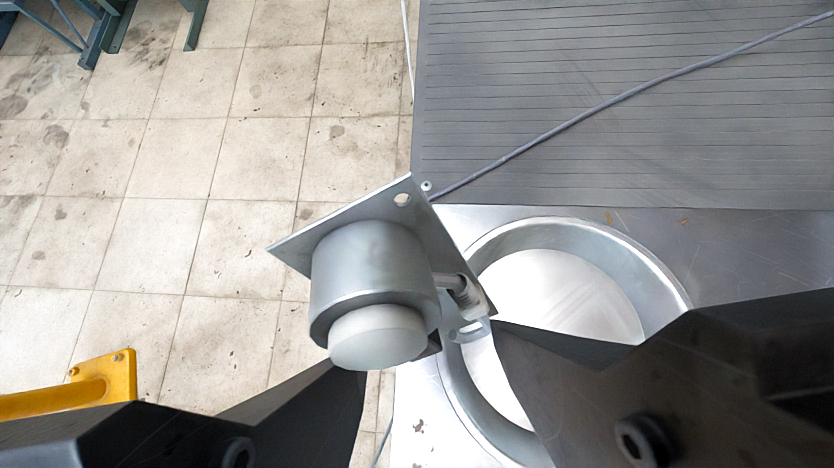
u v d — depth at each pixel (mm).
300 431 61
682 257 211
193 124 1390
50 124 1476
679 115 238
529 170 238
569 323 195
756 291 201
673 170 227
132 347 1141
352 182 1231
